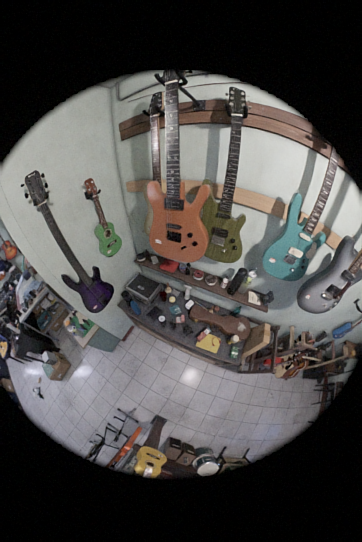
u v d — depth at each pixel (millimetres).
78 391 1015
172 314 1243
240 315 1200
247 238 665
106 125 372
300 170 243
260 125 193
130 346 1672
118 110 300
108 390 1147
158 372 1415
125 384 1253
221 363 1112
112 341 1532
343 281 198
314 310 371
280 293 769
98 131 367
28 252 376
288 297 742
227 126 277
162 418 924
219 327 1089
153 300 1313
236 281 756
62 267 626
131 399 1103
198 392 1193
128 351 1614
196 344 1027
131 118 344
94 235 794
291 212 340
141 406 1041
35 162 195
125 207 956
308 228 318
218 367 1424
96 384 1176
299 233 366
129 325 1745
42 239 441
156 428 669
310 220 293
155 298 1340
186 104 230
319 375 596
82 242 719
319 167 160
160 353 1615
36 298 1138
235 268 866
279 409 693
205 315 1126
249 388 1113
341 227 228
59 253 578
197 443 605
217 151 403
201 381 1304
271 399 876
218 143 367
